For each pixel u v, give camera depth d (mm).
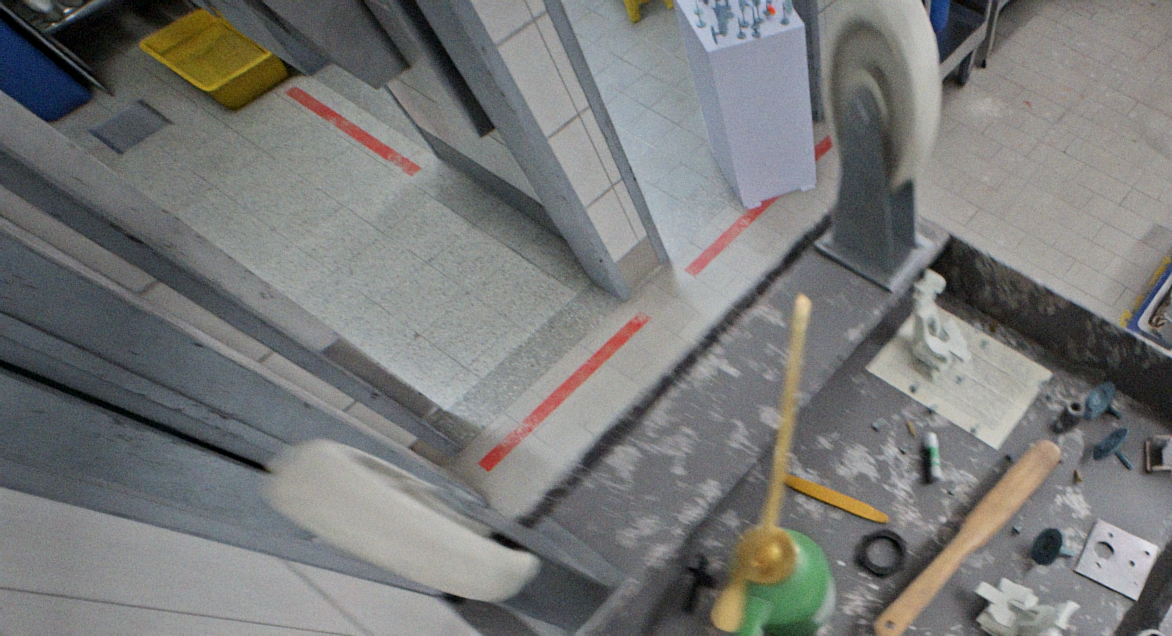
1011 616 332
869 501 383
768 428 339
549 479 1485
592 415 1547
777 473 234
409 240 1719
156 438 814
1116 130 1930
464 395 1558
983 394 411
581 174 1329
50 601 212
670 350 1617
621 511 320
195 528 328
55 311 690
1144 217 1812
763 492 383
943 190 1829
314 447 173
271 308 1111
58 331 702
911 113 272
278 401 939
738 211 1785
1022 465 354
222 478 911
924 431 400
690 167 1835
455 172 1807
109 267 821
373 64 1148
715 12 1373
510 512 1454
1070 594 366
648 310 1658
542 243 1726
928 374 412
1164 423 407
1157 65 2037
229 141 1827
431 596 505
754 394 346
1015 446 398
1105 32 2086
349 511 168
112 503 293
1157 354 367
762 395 346
